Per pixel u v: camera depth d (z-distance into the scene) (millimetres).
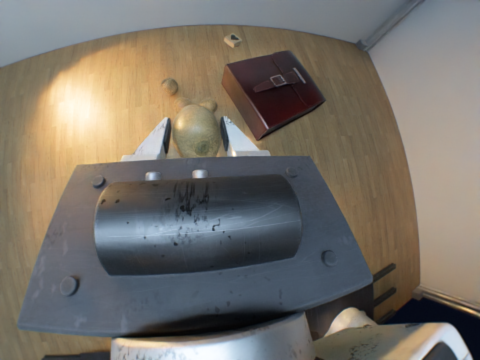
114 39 468
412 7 412
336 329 432
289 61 457
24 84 389
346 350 51
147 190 51
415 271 588
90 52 447
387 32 555
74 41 428
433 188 538
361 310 483
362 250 537
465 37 313
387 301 539
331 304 464
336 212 73
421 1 381
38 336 310
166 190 52
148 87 471
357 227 542
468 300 381
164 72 486
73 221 54
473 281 377
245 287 50
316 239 64
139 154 96
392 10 470
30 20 298
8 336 284
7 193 347
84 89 432
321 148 549
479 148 358
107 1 350
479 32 275
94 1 334
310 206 74
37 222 362
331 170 547
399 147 642
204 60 514
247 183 58
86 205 59
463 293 404
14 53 357
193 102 490
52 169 390
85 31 412
